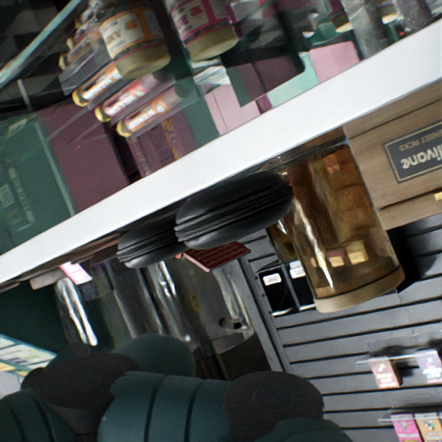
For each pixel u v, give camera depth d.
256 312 3.060
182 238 0.445
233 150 0.325
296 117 0.293
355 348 2.710
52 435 0.192
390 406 2.672
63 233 0.456
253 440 0.188
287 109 0.295
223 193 0.427
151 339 0.291
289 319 2.919
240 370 4.961
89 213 0.427
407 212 0.554
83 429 0.196
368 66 0.261
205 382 0.206
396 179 0.552
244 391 0.201
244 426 0.188
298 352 2.941
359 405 2.785
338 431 0.189
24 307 0.994
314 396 0.199
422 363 2.424
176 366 0.284
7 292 0.984
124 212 0.401
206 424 0.193
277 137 0.303
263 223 0.433
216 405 0.196
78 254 0.696
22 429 0.190
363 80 0.265
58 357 0.585
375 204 0.571
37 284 0.917
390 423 2.559
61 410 0.194
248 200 0.424
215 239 0.432
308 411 0.193
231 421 0.191
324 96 0.280
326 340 2.809
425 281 2.392
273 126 0.303
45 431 0.191
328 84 0.276
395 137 0.542
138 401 0.197
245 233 0.433
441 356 2.379
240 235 0.433
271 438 0.183
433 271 2.358
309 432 0.184
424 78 0.247
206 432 0.192
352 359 2.738
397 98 0.259
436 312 2.398
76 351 0.587
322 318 2.785
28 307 0.998
